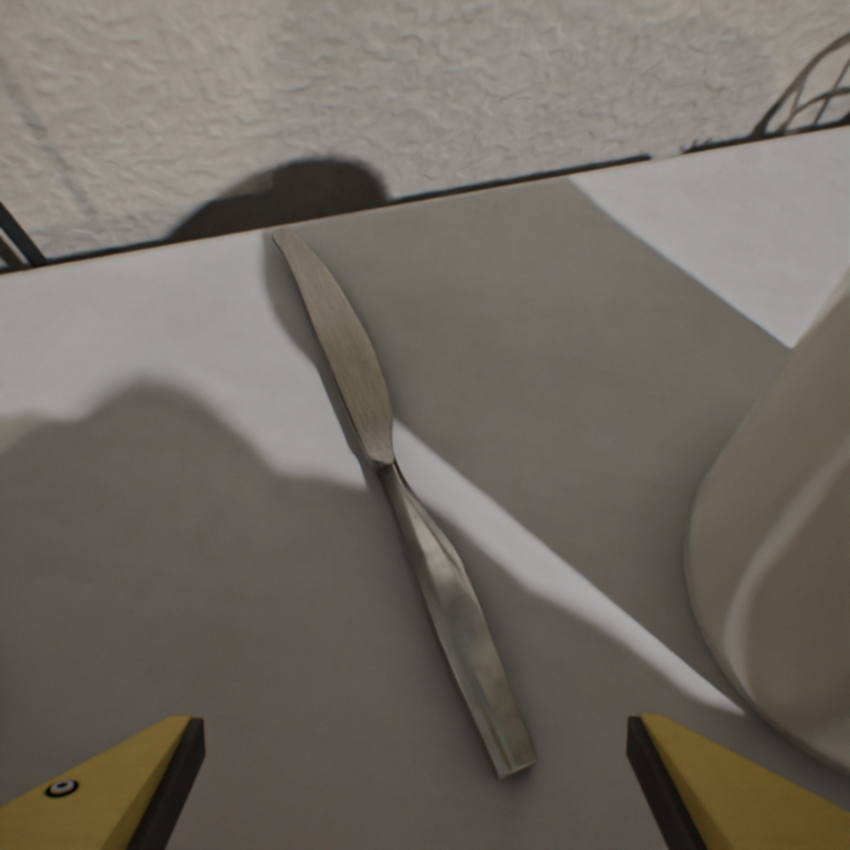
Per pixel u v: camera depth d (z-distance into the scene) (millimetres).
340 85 369
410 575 216
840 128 309
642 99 416
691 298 264
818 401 131
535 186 296
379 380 245
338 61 357
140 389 252
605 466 232
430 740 193
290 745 194
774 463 149
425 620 209
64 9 311
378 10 340
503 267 275
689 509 218
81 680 204
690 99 424
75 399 251
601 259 275
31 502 232
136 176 390
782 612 155
